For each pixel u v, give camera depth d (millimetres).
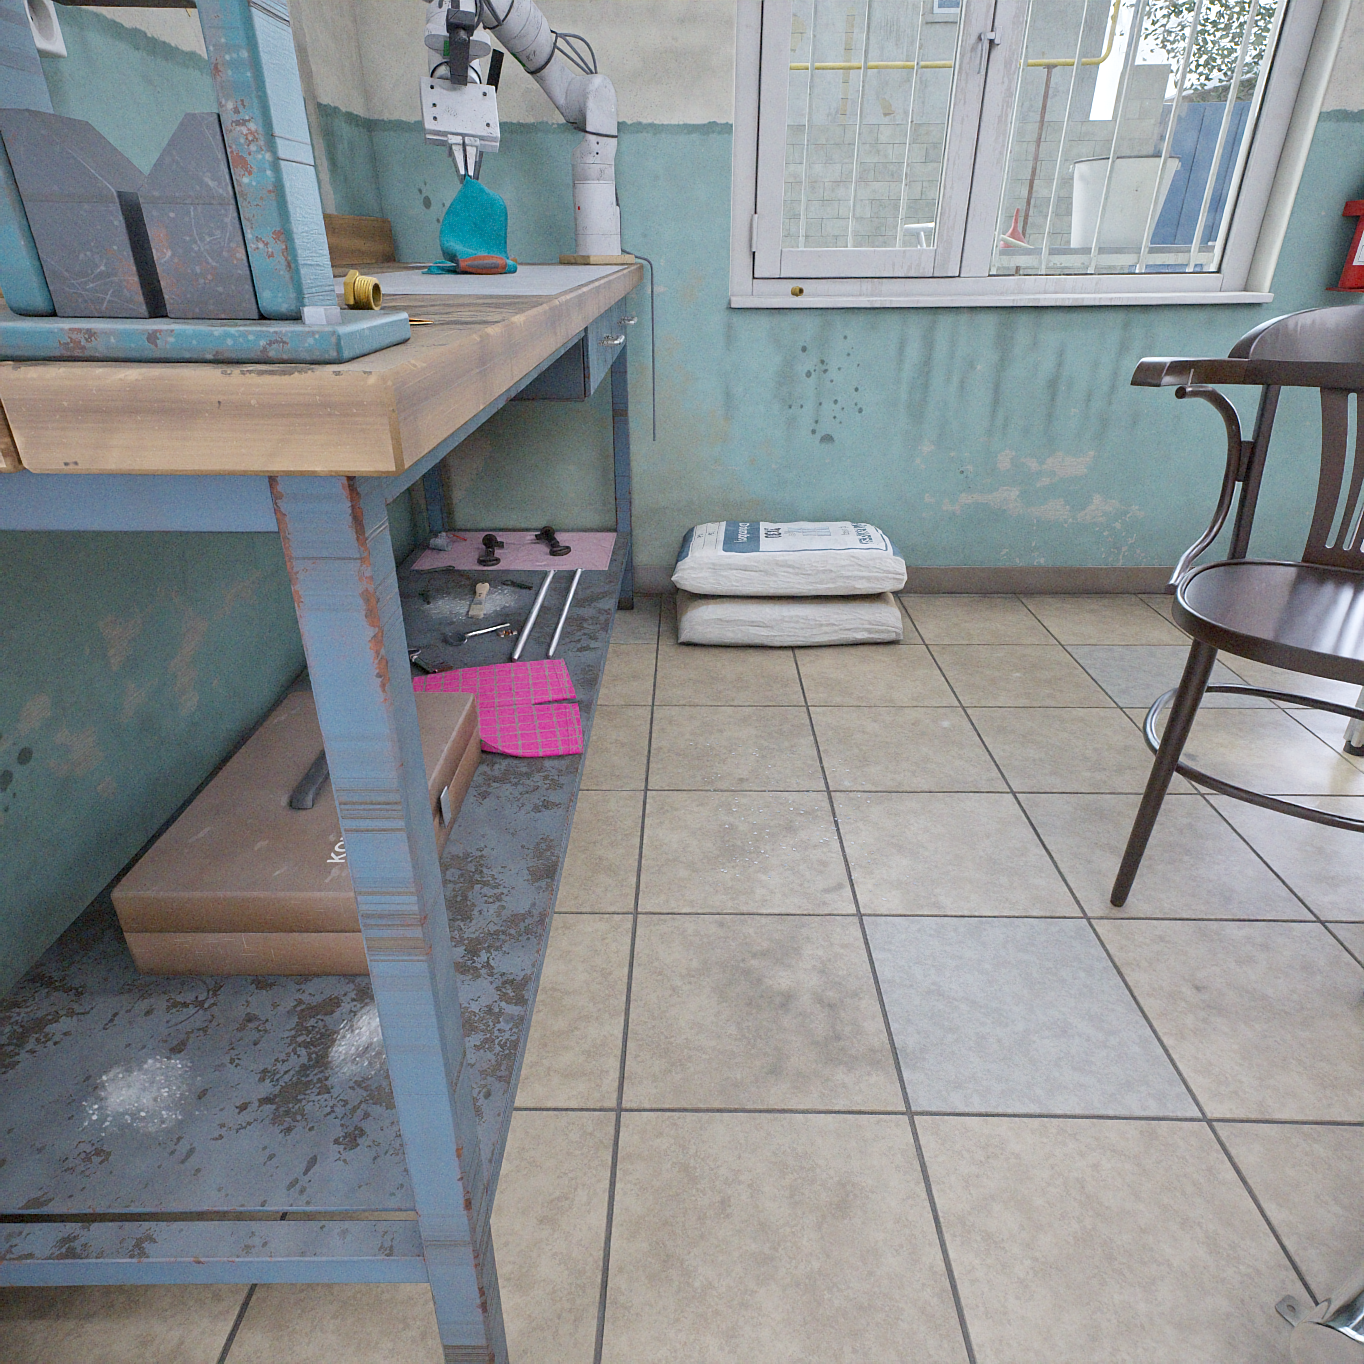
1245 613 1182
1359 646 1085
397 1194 709
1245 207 2205
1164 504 2426
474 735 1256
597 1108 1034
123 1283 684
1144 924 1309
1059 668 2091
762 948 1262
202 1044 842
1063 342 2249
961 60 2070
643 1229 907
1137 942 1275
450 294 840
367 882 510
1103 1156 980
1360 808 1577
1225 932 1295
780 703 1933
